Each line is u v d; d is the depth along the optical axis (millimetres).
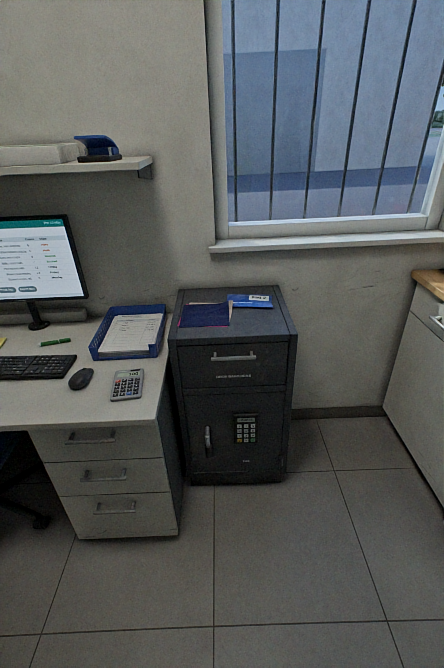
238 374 1271
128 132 1239
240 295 1435
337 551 1379
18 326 1562
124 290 1562
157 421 1094
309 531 1450
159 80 1162
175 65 1142
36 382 1201
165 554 1395
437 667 1085
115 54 1125
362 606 1223
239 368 1256
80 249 1459
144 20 1084
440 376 1391
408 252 1490
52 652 1152
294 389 1889
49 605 1264
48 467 1177
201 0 1062
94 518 1340
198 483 1652
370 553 1369
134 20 1083
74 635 1187
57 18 1079
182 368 1252
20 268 1355
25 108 1198
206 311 1346
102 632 1190
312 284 1561
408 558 1349
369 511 1515
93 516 1333
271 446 1481
